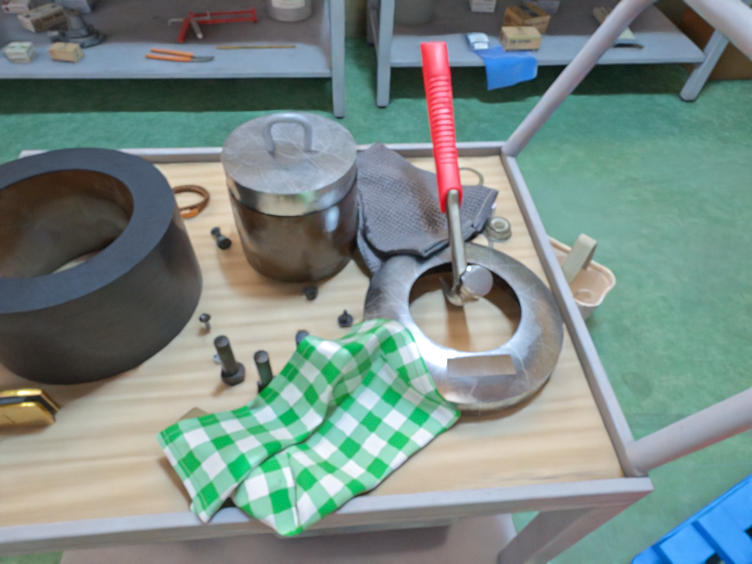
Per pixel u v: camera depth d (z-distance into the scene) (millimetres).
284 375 514
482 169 794
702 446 434
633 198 1718
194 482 450
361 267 654
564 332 599
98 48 1870
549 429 520
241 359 561
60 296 448
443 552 835
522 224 716
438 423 515
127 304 490
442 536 851
